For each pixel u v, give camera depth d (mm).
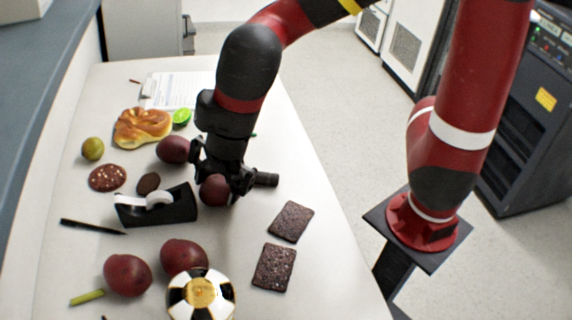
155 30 1316
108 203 730
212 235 707
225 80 541
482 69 442
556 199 2075
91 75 1102
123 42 1309
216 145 623
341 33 3865
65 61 315
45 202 679
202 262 601
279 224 736
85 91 1030
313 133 2454
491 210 2083
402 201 1009
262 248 698
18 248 521
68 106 894
